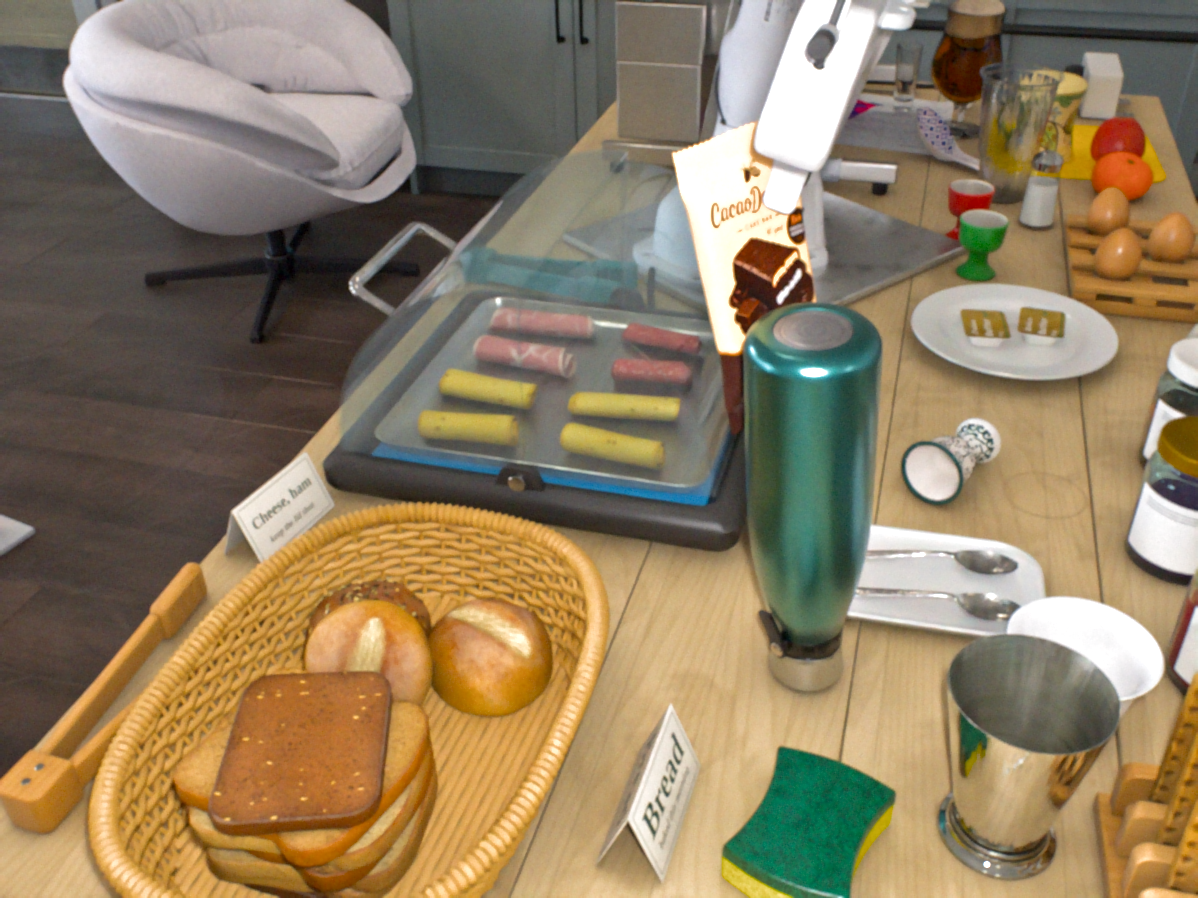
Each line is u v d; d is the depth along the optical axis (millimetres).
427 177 3592
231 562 860
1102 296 1167
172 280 3066
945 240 1299
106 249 3276
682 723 720
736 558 853
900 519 889
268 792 568
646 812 621
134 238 3338
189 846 646
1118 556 847
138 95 2416
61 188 3683
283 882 605
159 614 775
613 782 682
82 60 2516
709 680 750
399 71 2977
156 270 3152
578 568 745
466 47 3268
